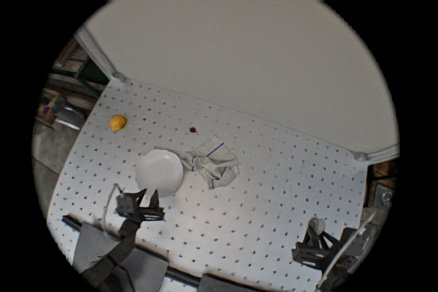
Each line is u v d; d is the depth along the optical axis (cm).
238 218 61.4
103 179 64.1
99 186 63.3
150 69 63.8
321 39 30.8
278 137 69.9
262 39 36.5
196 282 52.6
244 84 54.5
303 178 65.6
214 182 64.1
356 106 44.0
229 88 59.4
